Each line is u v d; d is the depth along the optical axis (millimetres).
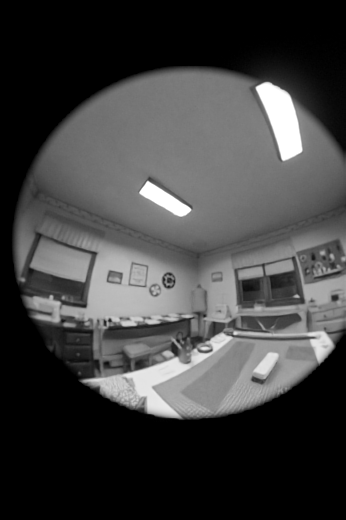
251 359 374
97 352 895
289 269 1564
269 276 1846
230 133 644
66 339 524
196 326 2420
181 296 2419
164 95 390
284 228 1828
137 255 1969
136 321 1309
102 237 1501
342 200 923
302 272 1372
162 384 240
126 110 441
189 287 2689
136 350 952
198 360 432
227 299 2238
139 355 897
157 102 430
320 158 583
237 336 702
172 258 2581
